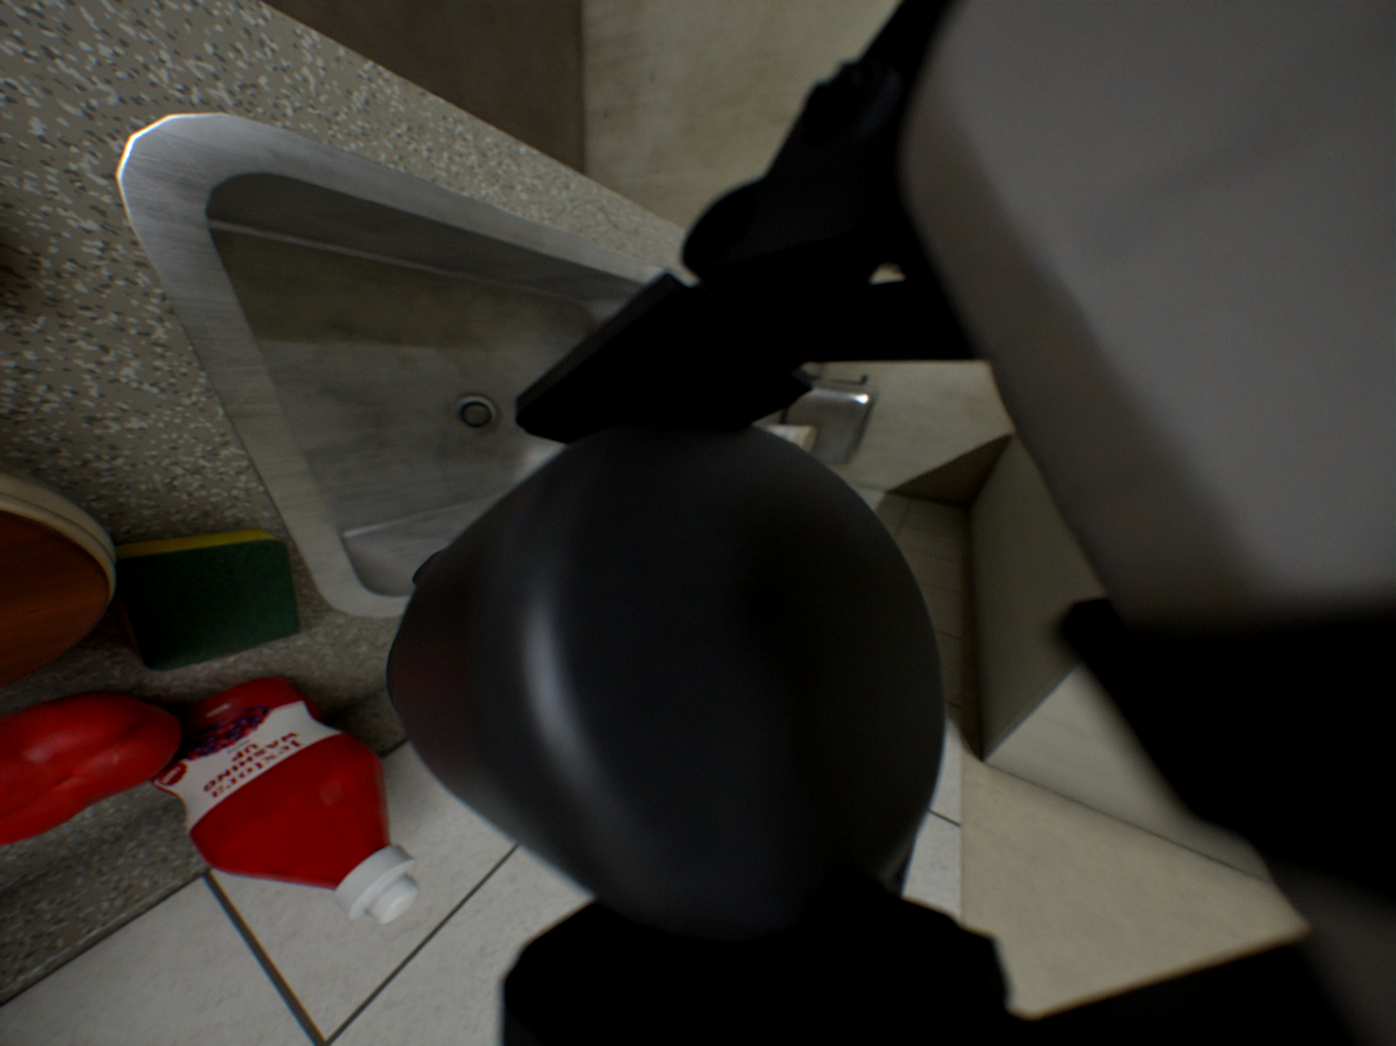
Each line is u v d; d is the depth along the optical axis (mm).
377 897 202
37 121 166
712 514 52
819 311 54
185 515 243
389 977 228
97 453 208
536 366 586
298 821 222
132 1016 208
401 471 489
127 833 273
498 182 311
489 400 545
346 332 397
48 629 142
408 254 388
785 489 66
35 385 187
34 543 133
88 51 168
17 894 241
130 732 216
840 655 56
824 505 72
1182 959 270
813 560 62
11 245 171
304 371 383
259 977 224
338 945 238
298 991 221
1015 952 266
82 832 259
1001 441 1071
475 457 562
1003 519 741
